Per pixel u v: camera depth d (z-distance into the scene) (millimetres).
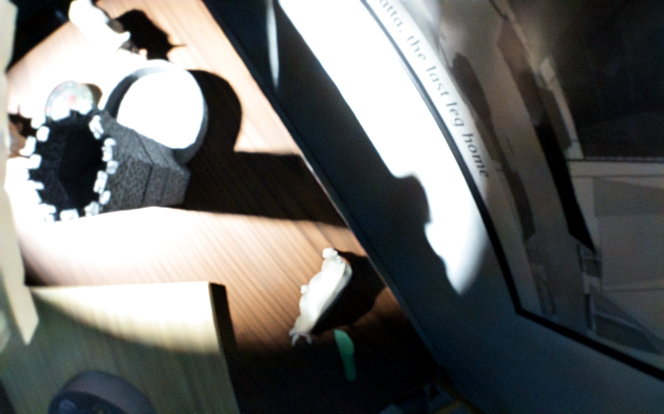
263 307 323
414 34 231
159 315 272
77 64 234
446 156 335
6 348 206
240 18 699
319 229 336
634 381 186
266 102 308
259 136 309
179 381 281
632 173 121
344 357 343
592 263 188
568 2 101
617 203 142
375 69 346
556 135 166
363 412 375
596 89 118
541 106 164
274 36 574
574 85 131
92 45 238
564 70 131
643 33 77
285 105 913
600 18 91
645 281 139
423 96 277
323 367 350
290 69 634
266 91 946
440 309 772
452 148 290
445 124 280
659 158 100
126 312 260
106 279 267
